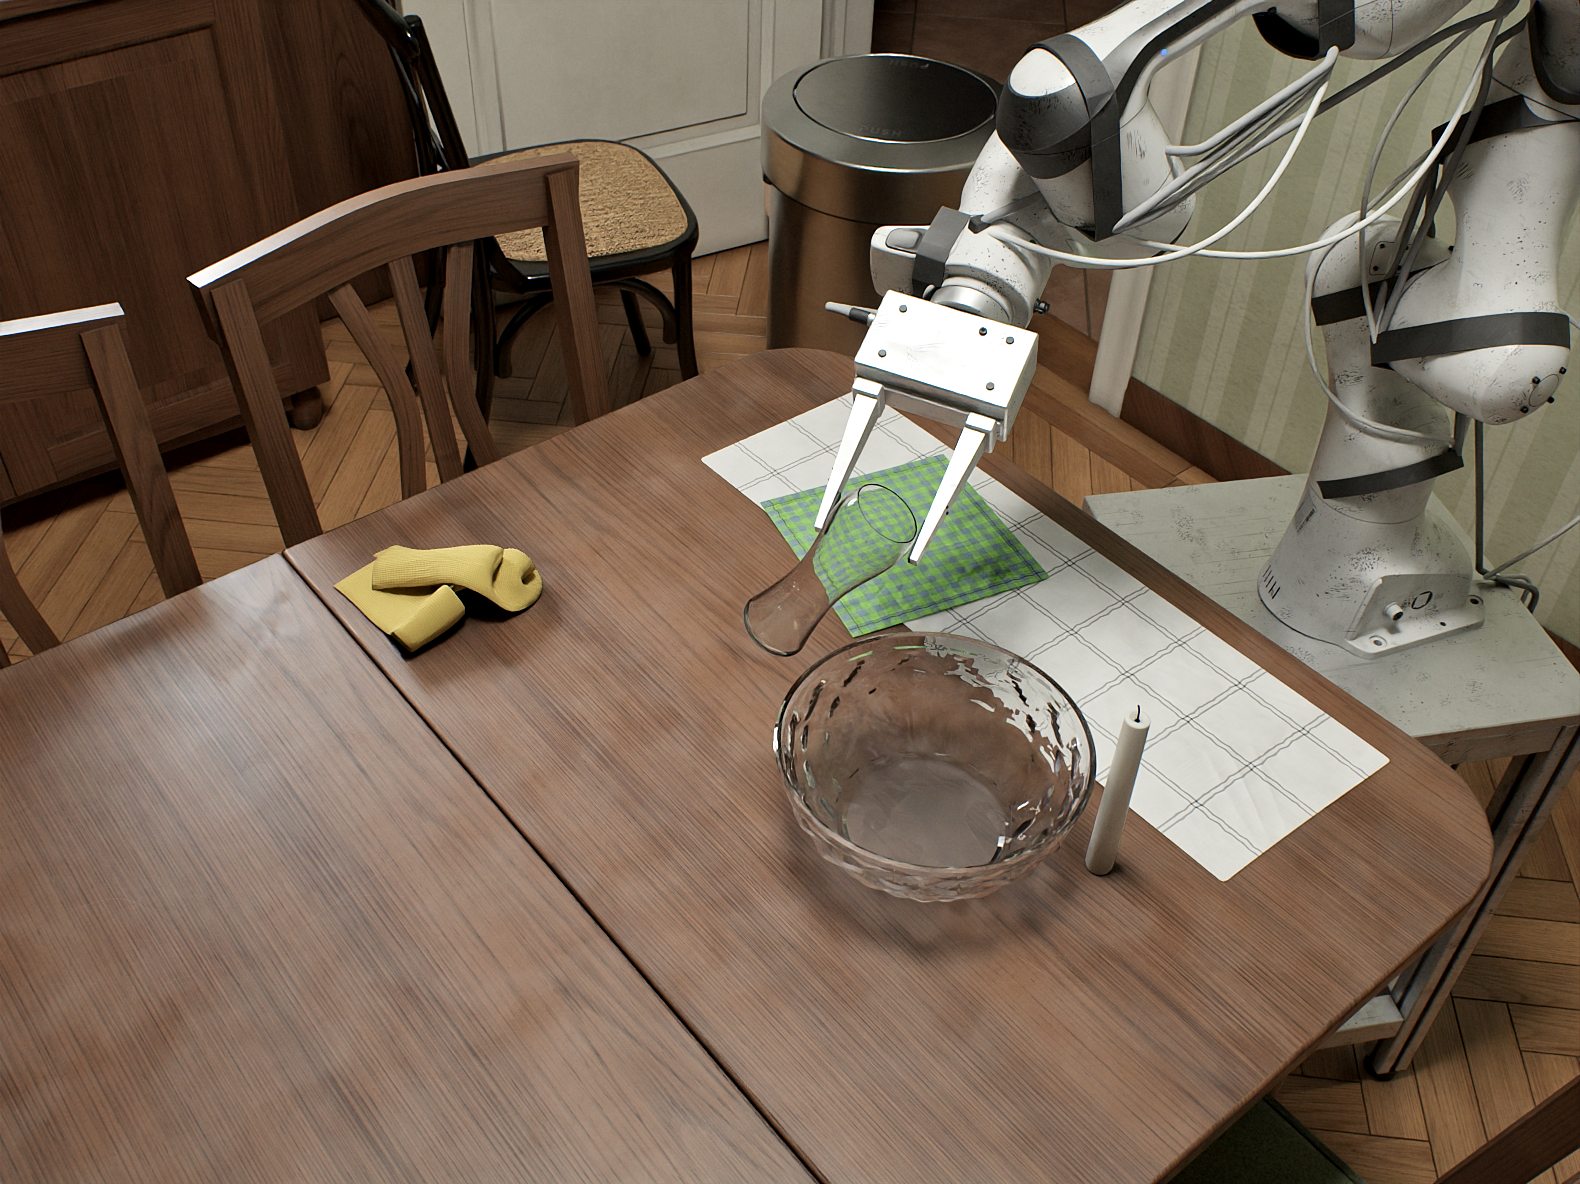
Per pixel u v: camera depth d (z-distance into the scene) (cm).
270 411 151.6
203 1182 99.1
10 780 122.9
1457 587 153.1
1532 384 126.3
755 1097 104.9
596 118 299.0
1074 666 136.4
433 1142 101.7
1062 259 111.5
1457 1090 190.8
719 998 110.4
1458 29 113.2
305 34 279.1
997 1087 106.0
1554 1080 192.2
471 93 282.5
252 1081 104.4
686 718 130.4
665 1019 109.0
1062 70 104.5
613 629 138.0
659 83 301.2
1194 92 250.7
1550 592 237.1
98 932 112.7
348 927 113.8
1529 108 121.7
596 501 151.2
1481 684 149.2
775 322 260.6
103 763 124.6
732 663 135.4
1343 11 106.5
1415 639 152.3
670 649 136.4
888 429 161.5
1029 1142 103.1
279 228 251.7
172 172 235.3
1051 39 107.1
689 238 246.5
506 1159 101.0
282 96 281.6
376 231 153.7
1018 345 112.1
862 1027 109.1
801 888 117.8
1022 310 115.3
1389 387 140.6
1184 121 253.5
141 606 246.3
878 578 144.0
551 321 311.3
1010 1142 103.0
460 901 115.8
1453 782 128.0
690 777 125.6
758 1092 105.1
